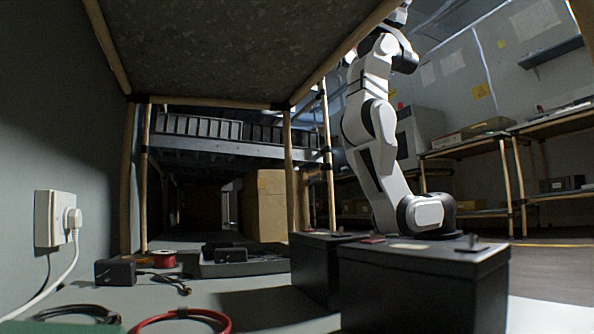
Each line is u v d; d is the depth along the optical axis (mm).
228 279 476
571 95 1347
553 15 1395
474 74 2243
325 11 493
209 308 320
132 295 347
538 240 1201
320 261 323
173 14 467
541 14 1491
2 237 223
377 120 789
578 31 1154
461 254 153
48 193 314
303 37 585
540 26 1524
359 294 226
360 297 225
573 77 1336
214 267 480
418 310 164
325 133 1290
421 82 2953
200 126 1163
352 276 238
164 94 835
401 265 183
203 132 1164
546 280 631
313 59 686
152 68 663
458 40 2378
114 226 739
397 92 3373
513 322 184
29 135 289
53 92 350
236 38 575
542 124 1195
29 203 291
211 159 1406
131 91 735
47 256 329
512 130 1380
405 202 817
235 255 558
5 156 235
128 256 632
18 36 230
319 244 325
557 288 548
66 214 342
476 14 2955
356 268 234
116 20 450
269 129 1277
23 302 244
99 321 240
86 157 522
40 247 311
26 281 261
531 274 724
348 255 245
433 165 2383
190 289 378
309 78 761
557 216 1489
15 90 245
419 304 164
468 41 2260
